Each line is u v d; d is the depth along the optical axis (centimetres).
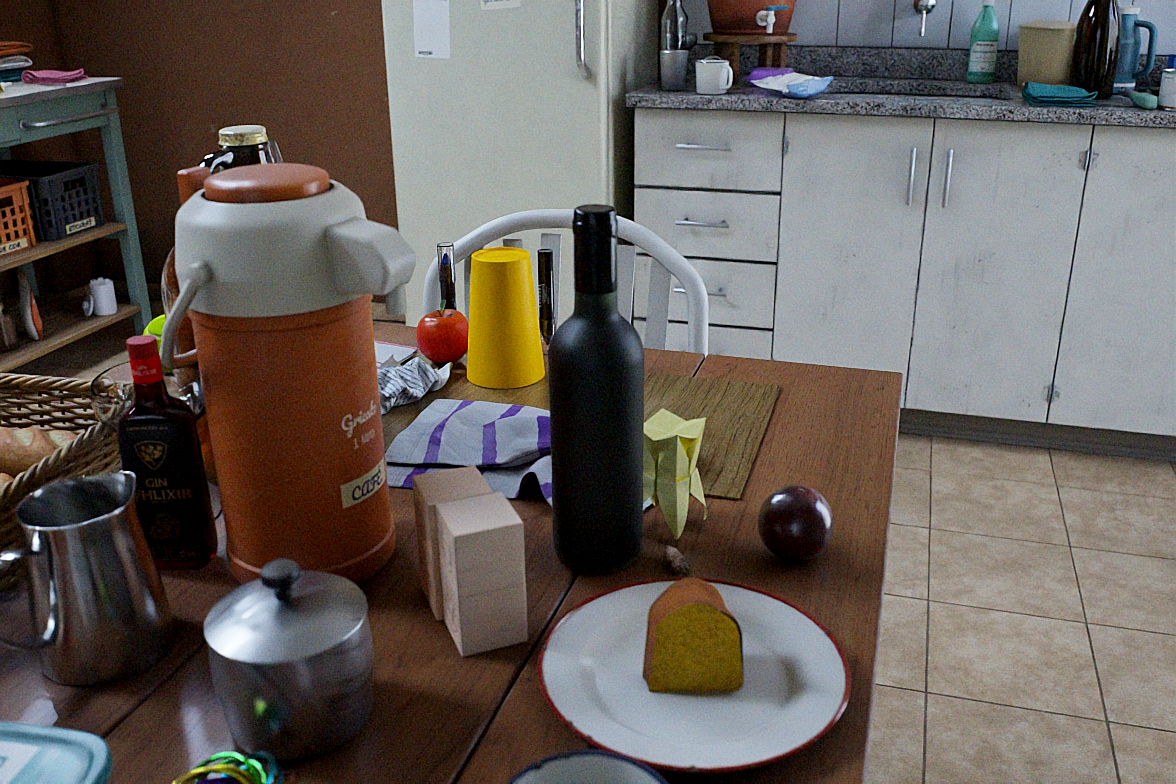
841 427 99.5
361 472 72.6
